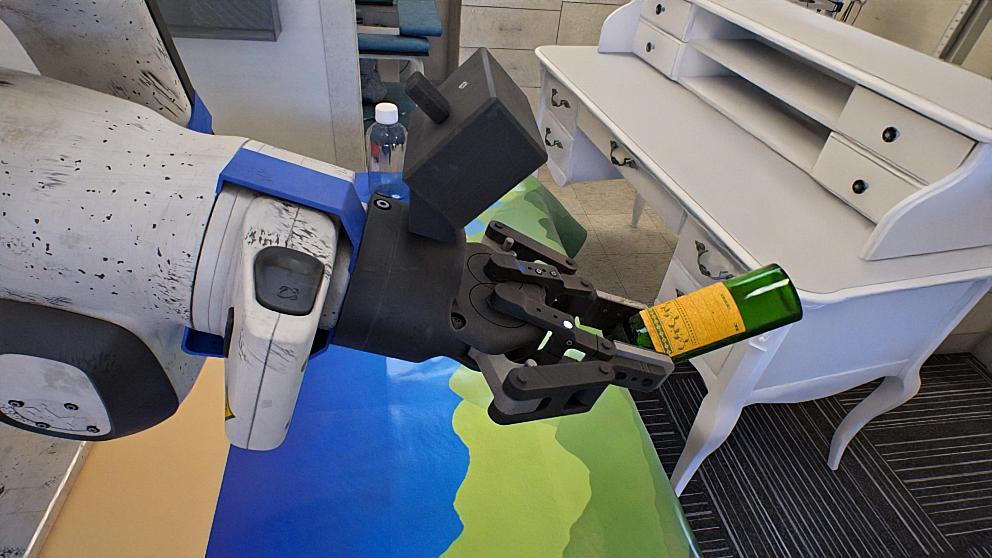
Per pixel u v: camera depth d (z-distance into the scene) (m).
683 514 0.465
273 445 0.202
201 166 0.207
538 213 0.800
